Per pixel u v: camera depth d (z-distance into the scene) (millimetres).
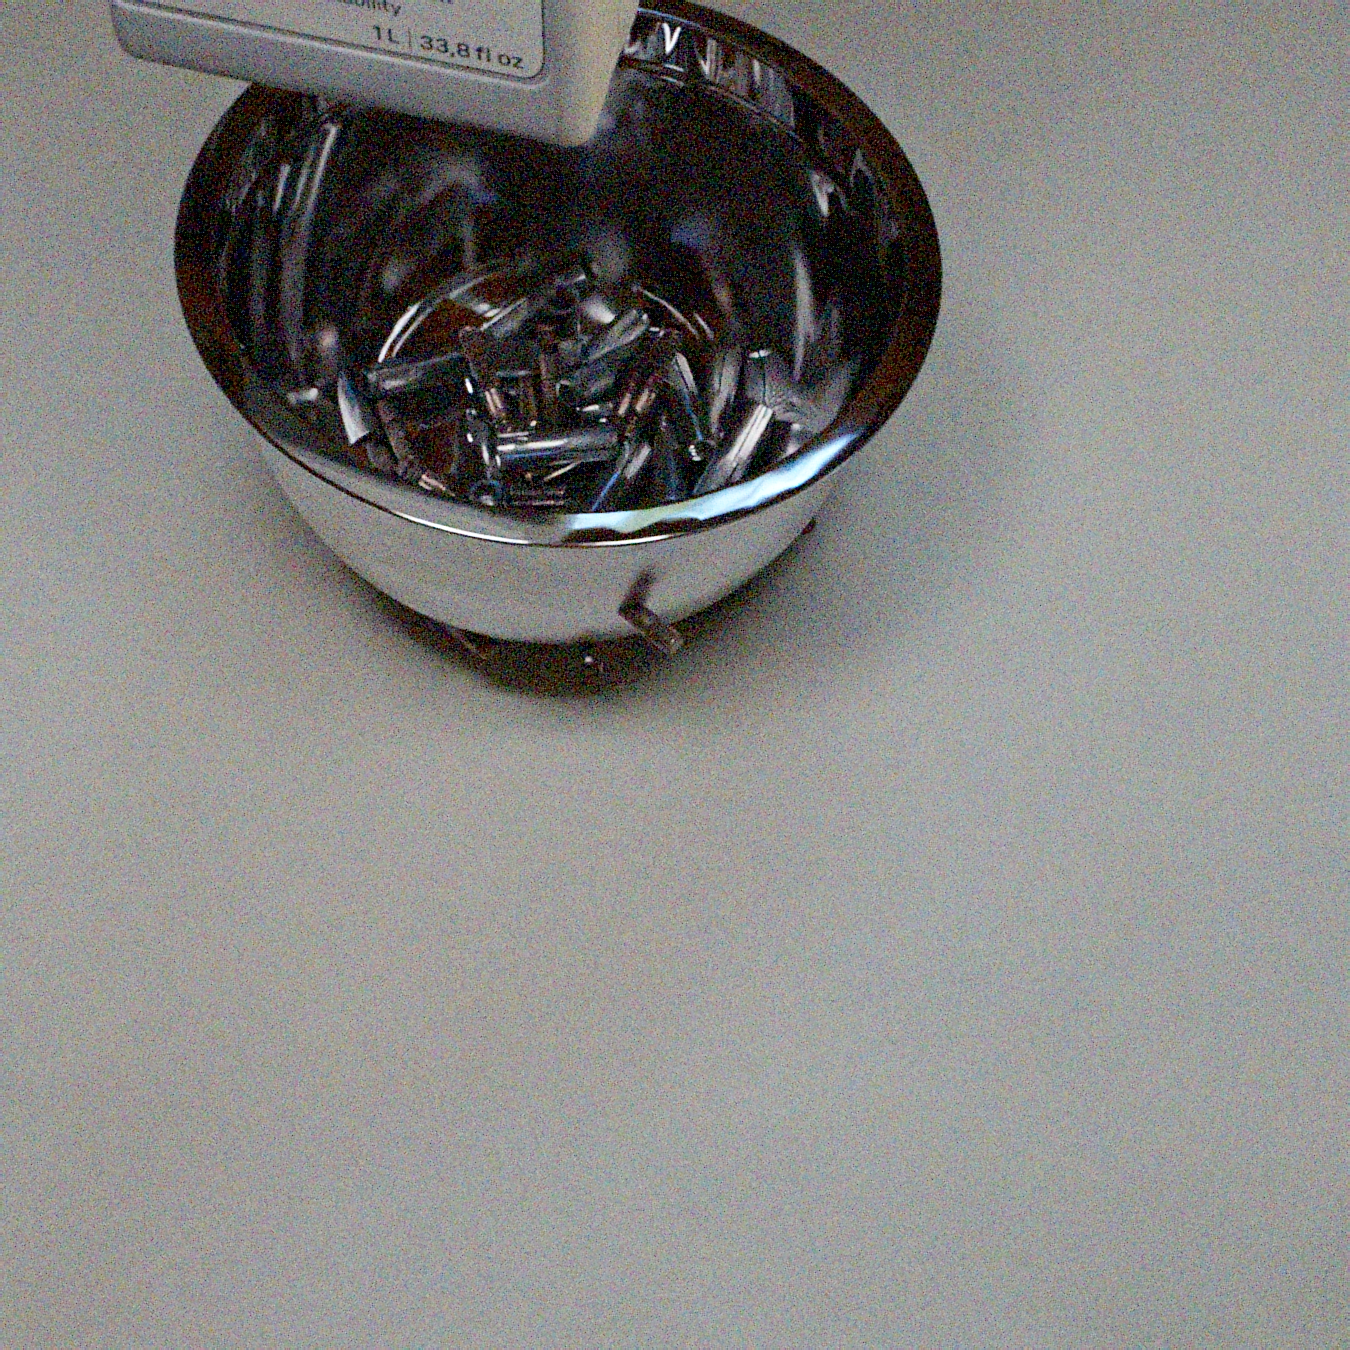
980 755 895
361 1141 845
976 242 979
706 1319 820
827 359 911
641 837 885
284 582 927
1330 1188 833
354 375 932
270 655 915
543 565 793
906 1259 826
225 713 907
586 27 683
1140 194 986
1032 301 968
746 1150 841
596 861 882
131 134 1006
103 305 975
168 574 929
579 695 907
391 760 898
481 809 890
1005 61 1012
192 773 898
